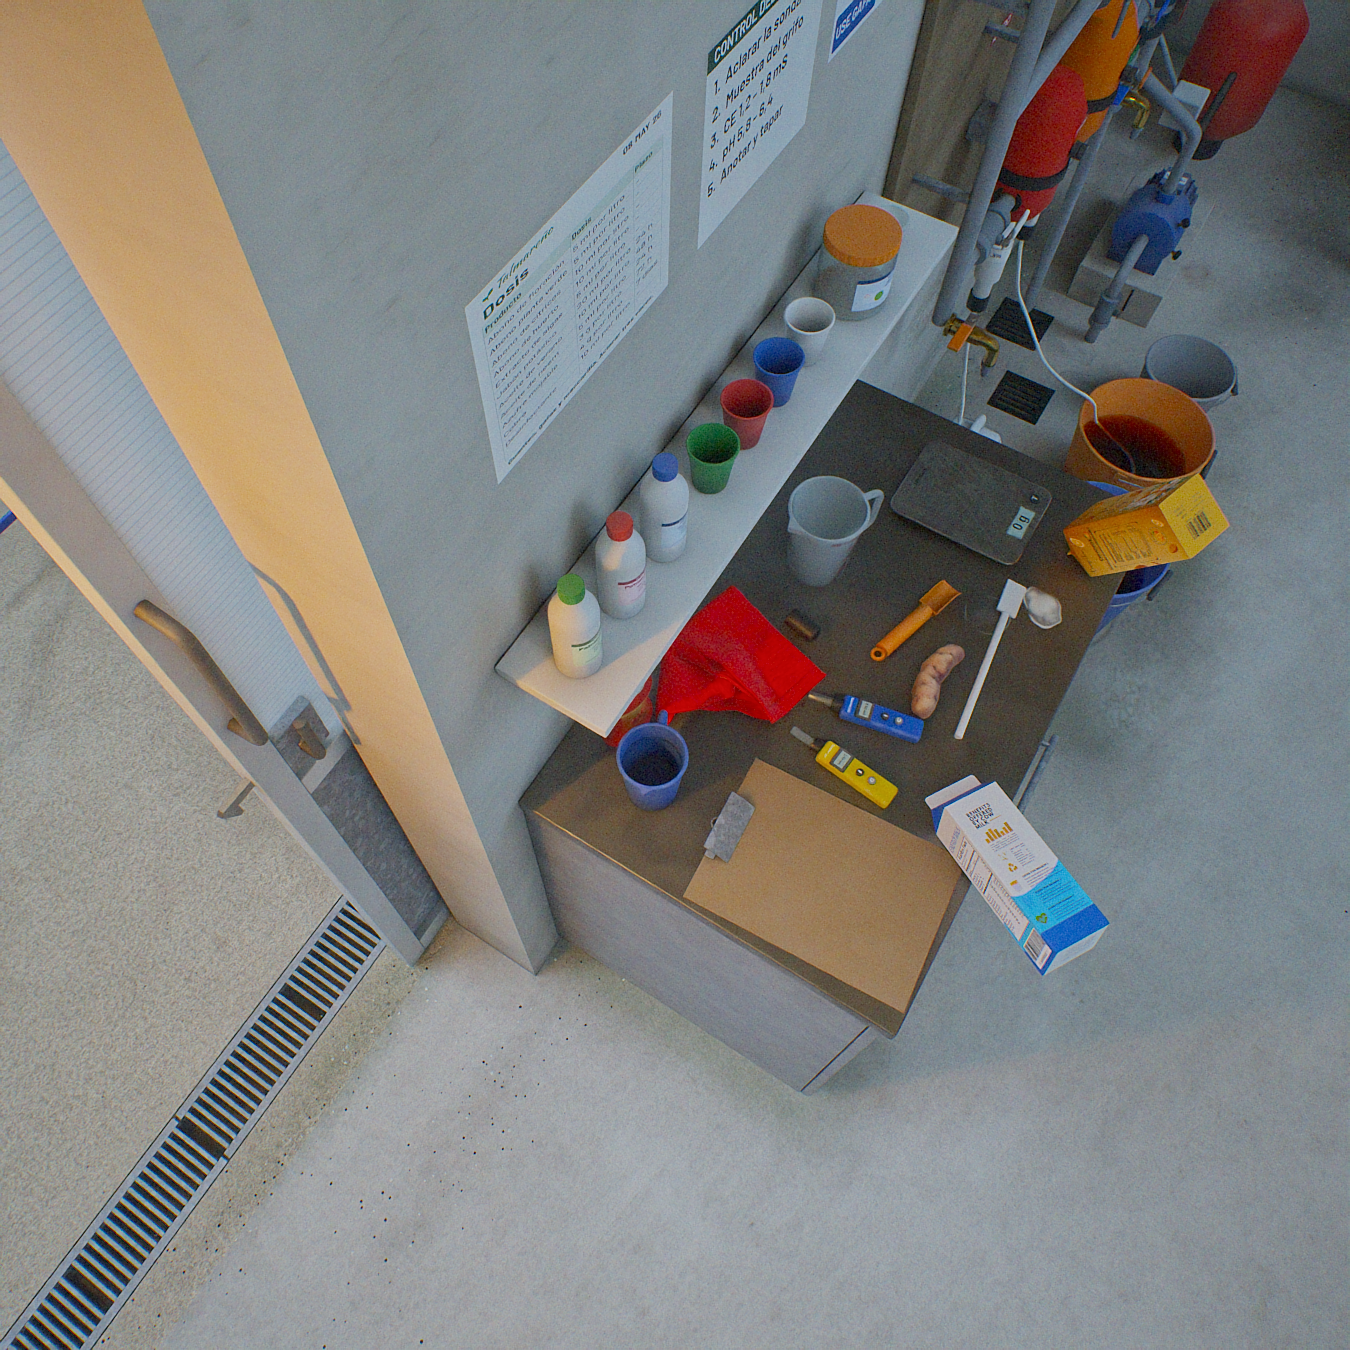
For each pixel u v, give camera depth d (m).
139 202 0.635
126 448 0.938
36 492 0.852
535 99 0.784
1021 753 1.593
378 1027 2.236
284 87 0.581
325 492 0.825
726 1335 1.974
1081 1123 2.133
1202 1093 2.156
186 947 2.318
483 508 1.025
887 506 1.805
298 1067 2.201
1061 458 2.903
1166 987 2.253
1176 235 2.904
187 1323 1.993
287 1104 2.168
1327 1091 2.154
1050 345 3.094
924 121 1.638
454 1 0.662
